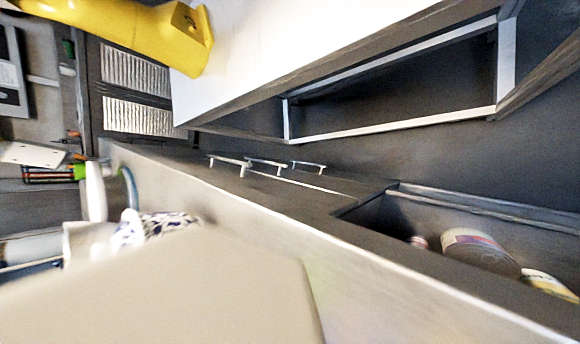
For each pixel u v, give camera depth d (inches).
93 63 51.18
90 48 49.92
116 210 16.53
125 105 59.26
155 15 14.56
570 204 22.34
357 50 9.94
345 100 38.93
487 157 26.45
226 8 15.47
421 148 31.25
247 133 32.70
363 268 3.99
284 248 5.45
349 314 4.28
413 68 31.16
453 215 17.00
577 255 12.95
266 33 12.81
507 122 25.03
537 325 2.55
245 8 13.99
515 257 14.78
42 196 46.26
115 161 22.73
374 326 3.93
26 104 52.27
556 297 3.22
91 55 50.44
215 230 2.40
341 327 4.43
